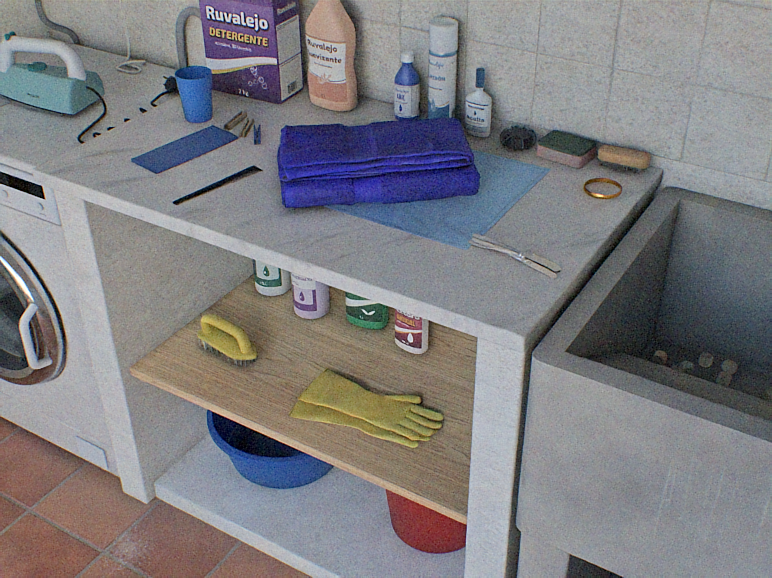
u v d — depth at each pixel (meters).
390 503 2.088
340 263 1.534
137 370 2.080
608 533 1.469
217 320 2.085
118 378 2.078
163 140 1.911
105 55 2.383
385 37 1.979
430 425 1.911
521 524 1.566
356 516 2.194
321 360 2.102
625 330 1.694
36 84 2.083
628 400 1.322
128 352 2.073
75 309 2.071
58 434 2.408
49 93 2.069
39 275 2.098
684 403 1.295
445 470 1.823
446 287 1.475
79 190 1.765
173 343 2.157
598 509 1.455
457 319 1.421
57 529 2.236
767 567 1.336
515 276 1.498
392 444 1.883
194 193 1.724
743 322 1.817
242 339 2.055
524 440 1.478
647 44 1.694
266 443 2.388
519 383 1.460
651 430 1.326
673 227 1.785
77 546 2.194
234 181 1.766
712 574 1.397
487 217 1.648
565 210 1.667
